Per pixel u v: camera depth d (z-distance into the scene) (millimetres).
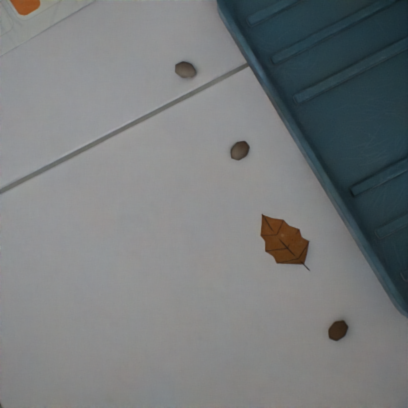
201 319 792
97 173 819
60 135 827
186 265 801
